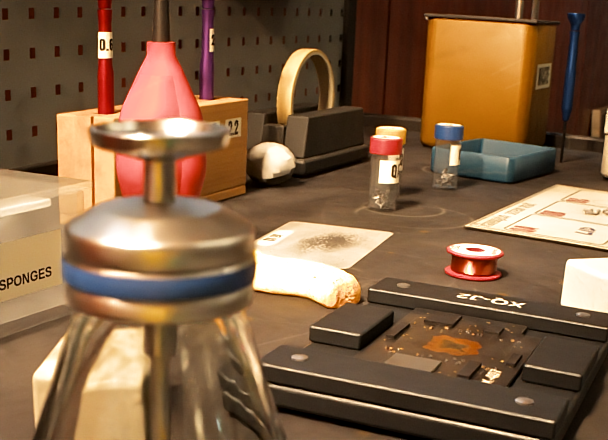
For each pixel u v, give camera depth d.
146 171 0.186
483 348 0.353
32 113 0.668
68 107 0.698
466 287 0.473
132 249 0.176
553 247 0.558
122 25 0.726
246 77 0.891
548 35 0.885
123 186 0.484
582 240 0.568
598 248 0.554
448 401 0.296
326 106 0.808
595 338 0.369
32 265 0.393
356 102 1.229
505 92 0.870
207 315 0.183
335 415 0.316
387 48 1.275
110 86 0.557
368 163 0.822
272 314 0.426
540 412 0.288
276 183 0.708
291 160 0.697
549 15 1.910
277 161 0.693
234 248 0.182
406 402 0.302
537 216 0.627
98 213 0.185
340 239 0.552
